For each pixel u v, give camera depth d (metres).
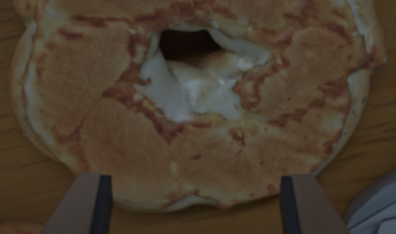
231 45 0.205
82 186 0.157
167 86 0.207
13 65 0.200
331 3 0.199
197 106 0.211
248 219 0.260
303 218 0.147
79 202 0.152
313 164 0.220
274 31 0.201
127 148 0.209
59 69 0.195
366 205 0.250
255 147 0.215
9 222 0.238
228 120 0.211
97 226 0.148
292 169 0.220
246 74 0.206
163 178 0.214
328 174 0.257
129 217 0.252
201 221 0.257
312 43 0.203
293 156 0.218
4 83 0.225
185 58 0.231
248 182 0.219
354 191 0.262
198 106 0.211
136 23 0.195
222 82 0.213
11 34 0.219
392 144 0.256
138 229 0.255
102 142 0.207
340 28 0.203
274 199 0.258
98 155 0.208
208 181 0.216
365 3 0.207
